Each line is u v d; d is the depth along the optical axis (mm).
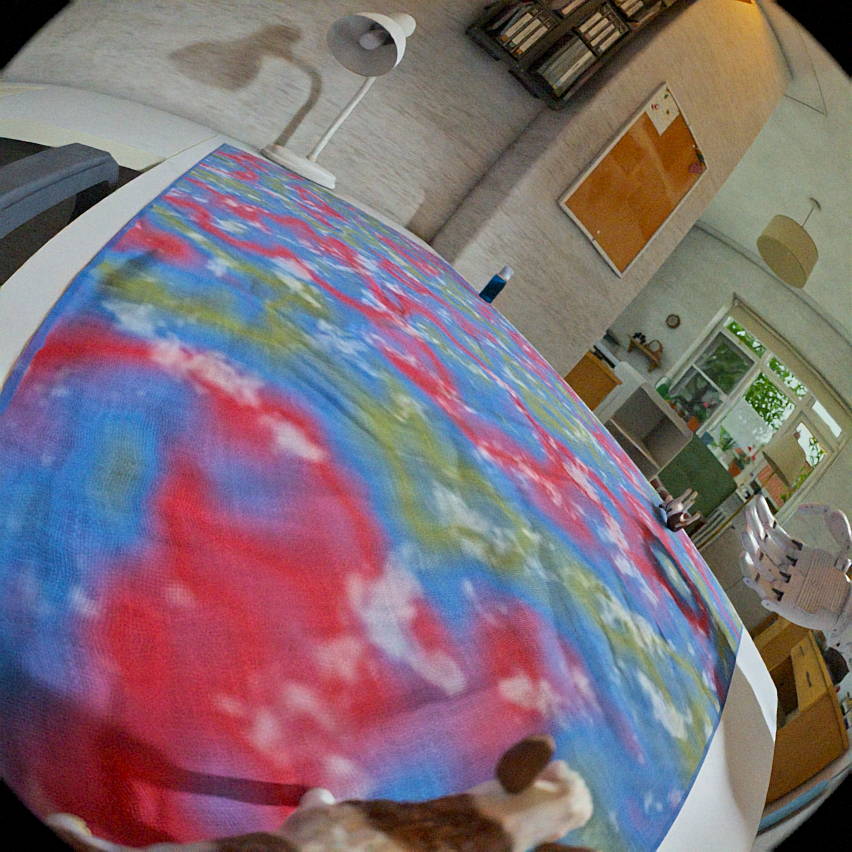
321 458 116
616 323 4029
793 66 480
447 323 362
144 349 97
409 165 882
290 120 696
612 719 98
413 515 124
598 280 1160
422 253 711
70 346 76
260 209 286
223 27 443
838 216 1113
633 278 1204
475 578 118
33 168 93
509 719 80
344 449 127
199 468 84
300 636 70
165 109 541
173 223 167
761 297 2750
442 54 670
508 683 90
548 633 117
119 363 86
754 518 271
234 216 233
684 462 2720
